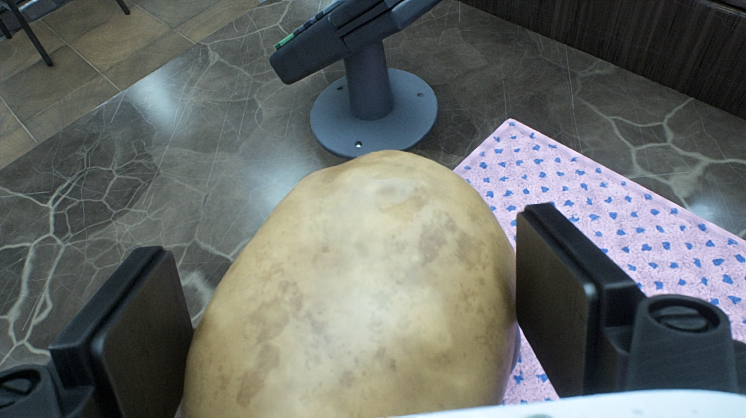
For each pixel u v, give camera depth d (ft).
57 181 1.332
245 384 0.327
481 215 0.409
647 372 0.211
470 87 1.336
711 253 0.963
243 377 0.330
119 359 0.283
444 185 0.415
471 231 0.389
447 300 0.355
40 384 0.243
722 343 0.222
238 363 0.336
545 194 1.092
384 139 1.238
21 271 1.171
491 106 1.286
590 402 0.170
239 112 1.396
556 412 0.166
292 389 0.317
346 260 0.361
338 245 0.370
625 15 1.225
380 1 0.796
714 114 1.179
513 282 0.410
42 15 7.215
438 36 1.479
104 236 1.200
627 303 0.264
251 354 0.334
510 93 1.304
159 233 1.184
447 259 0.370
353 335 0.332
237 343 0.344
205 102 1.440
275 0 1.707
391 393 0.323
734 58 1.103
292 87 1.429
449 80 1.362
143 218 1.217
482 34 1.459
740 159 1.096
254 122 1.364
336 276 0.354
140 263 0.344
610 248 0.998
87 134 1.428
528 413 0.168
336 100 1.340
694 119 1.178
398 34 1.509
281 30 1.599
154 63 6.134
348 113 1.301
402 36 1.501
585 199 1.072
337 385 0.317
